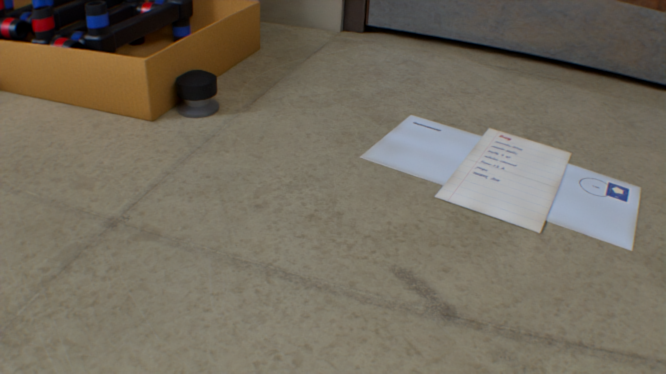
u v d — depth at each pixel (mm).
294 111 507
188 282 306
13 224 336
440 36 697
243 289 304
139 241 333
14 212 348
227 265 321
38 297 282
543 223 372
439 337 282
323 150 446
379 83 579
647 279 326
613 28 616
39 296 283
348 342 276
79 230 337
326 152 444
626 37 615
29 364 242
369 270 325
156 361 255
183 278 308
